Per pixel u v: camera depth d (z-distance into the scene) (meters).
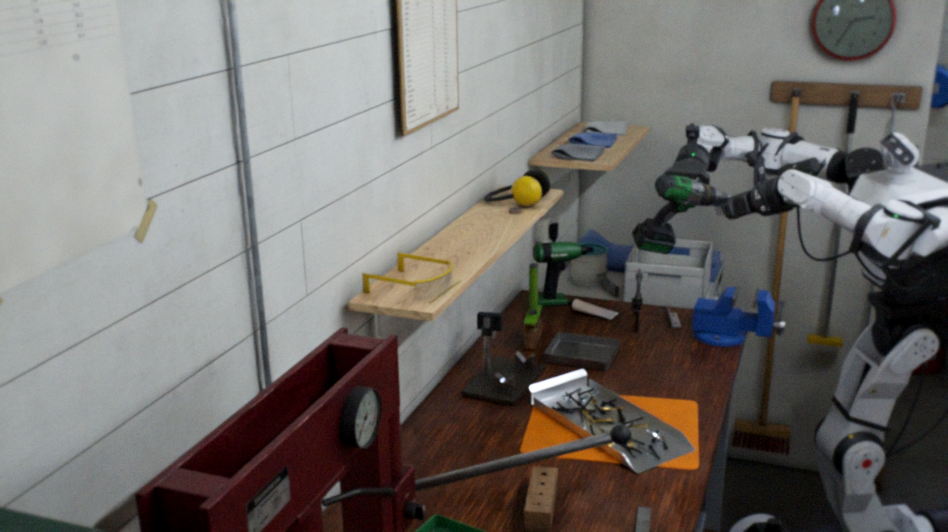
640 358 2.567
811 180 2.193
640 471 2.040
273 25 1.574
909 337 2.514
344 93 1.826
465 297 2.583
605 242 3.487
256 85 1.546
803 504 3.493
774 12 3.211
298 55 1.657
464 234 2.288
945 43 4.319
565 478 2.024
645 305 2.914
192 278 1.442
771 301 2.623
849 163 2.627
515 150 2.858
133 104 1.280
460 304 2.552
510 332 2.738
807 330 3.529
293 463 1.188
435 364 2.428
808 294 3.484
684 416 2.263
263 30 1.548
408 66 2.025
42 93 1.130
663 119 3.452
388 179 2.049
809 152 2.737
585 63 3.481
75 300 1.219
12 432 1.145
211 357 1.511
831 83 3.212
